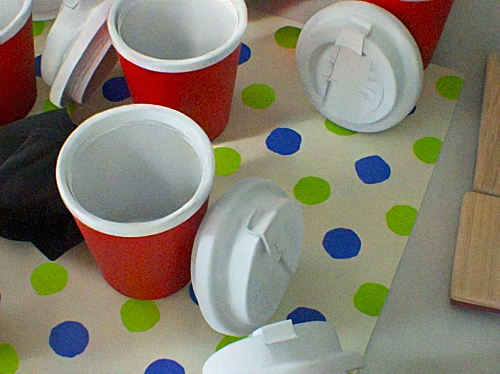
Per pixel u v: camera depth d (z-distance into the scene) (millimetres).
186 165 583
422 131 693
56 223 637
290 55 736
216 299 538
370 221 645
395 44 633
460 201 656
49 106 705
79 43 626
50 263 624
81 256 627
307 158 677
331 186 662
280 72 726
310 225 643
